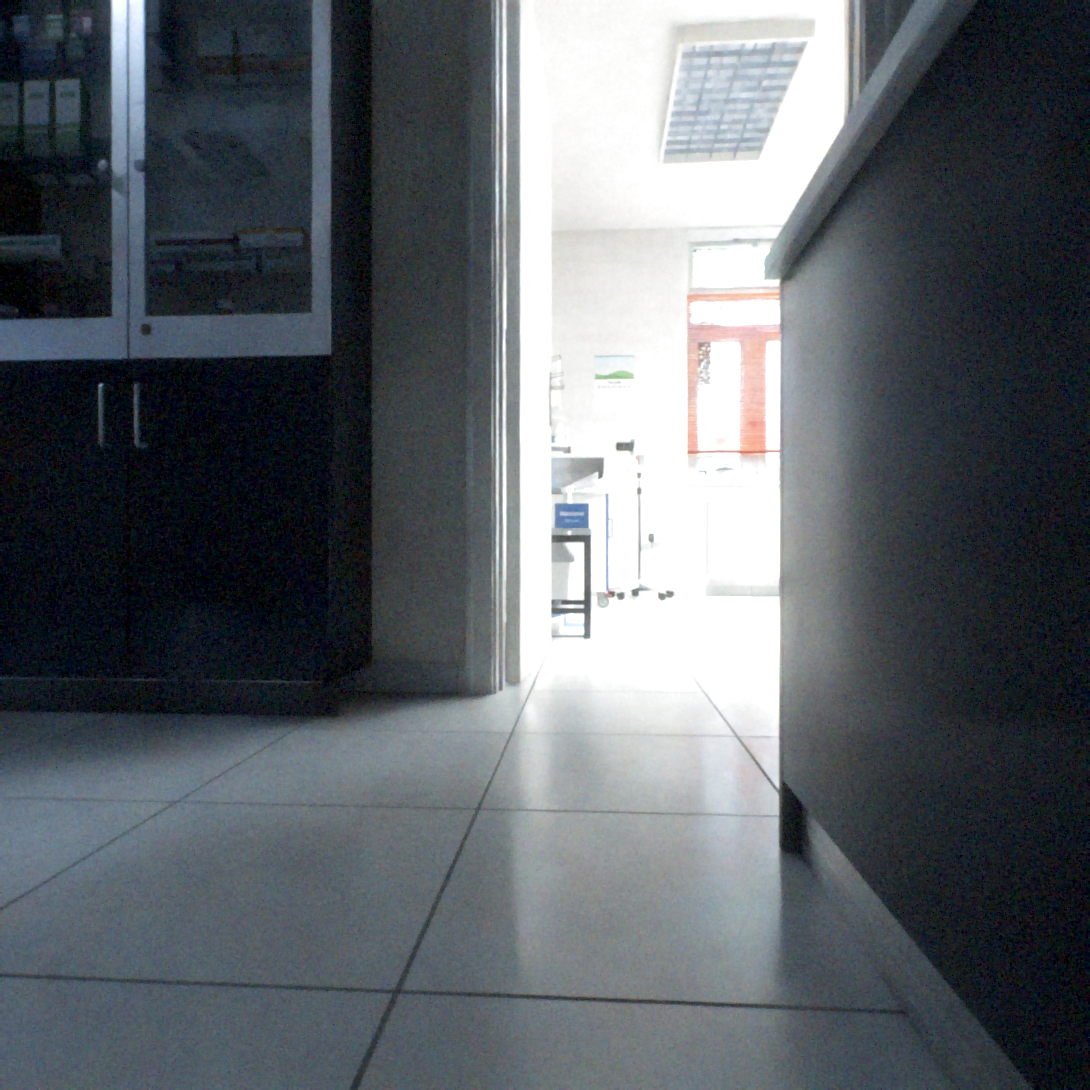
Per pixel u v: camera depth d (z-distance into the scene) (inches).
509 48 81.34
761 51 143.00
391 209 77.18
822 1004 24.74
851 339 26.98
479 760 52.89
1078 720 14.32
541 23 138.89
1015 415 16.46
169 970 26.71
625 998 25.07
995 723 17.28
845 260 27.63
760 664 95.81
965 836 18.68
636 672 89.73
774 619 154.62
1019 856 16.30
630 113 167.78
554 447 169.97
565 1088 20.90
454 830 39.87
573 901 31.90
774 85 154.36
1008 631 16.74
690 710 68.99
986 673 17.68
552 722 64.29
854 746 26.65
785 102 157.87
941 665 19.97
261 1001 24.90
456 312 76.76
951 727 19.41
